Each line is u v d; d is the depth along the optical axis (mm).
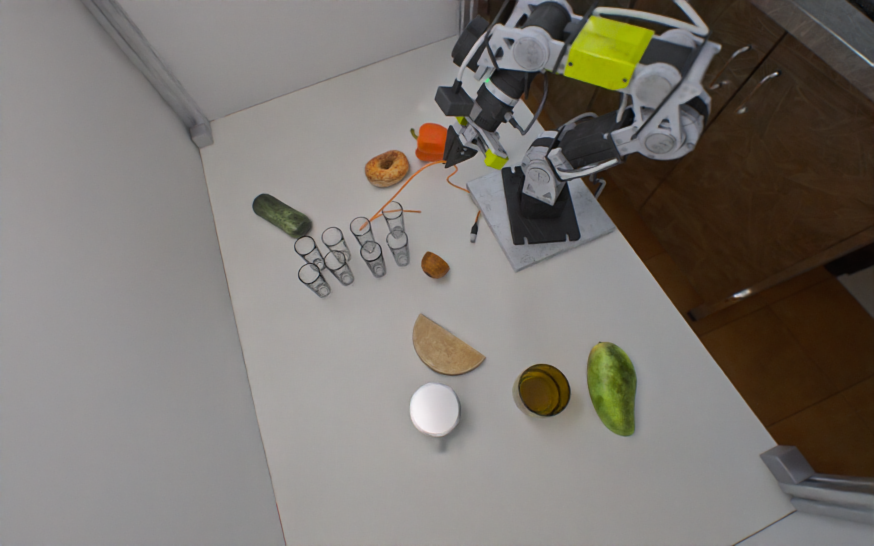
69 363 346
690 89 405
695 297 1453
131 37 707
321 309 731
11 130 388
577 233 731
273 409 661
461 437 624
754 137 941
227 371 623
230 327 700
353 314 723
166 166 706
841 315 1390
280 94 969
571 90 1564
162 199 641
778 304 1422
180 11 736
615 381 589
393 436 632
